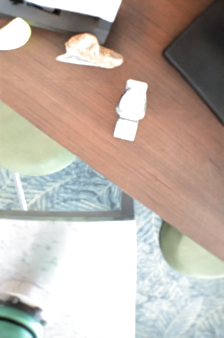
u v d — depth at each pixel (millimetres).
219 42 179
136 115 225
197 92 200
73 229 418
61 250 441
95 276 446
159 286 1395
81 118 242
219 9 170
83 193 1289
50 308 467
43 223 429
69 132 250
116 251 414
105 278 443
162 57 206
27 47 232
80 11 158
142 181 248
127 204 441
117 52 215
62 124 249
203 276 546
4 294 472
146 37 204
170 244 541
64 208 1347
